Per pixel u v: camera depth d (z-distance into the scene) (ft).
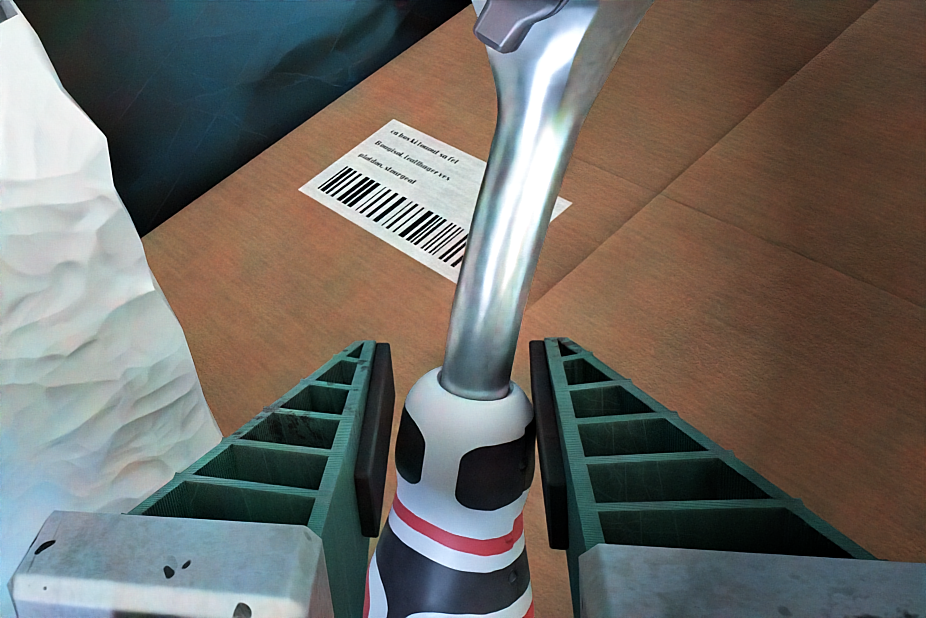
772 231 0.863
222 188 1.107
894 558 0.643
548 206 0.362
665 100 1.022
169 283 1.015
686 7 1.128
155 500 0.319
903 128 0.910
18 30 0.456
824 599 0.208
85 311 0.536
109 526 0.284
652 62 1.073
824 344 0.769
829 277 0.813
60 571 0.269
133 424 0.610
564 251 0.908
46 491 0.624
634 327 0.827
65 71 1.418
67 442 0.594
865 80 0.968
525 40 0.346
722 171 0.929
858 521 0.665
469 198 0.992
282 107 1.213
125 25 1.473
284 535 0.264
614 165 0.972
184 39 1.397
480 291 0.371
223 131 1.209
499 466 0.374
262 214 1.056
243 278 0.992
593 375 0.375
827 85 0.977
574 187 0.965
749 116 0.973
